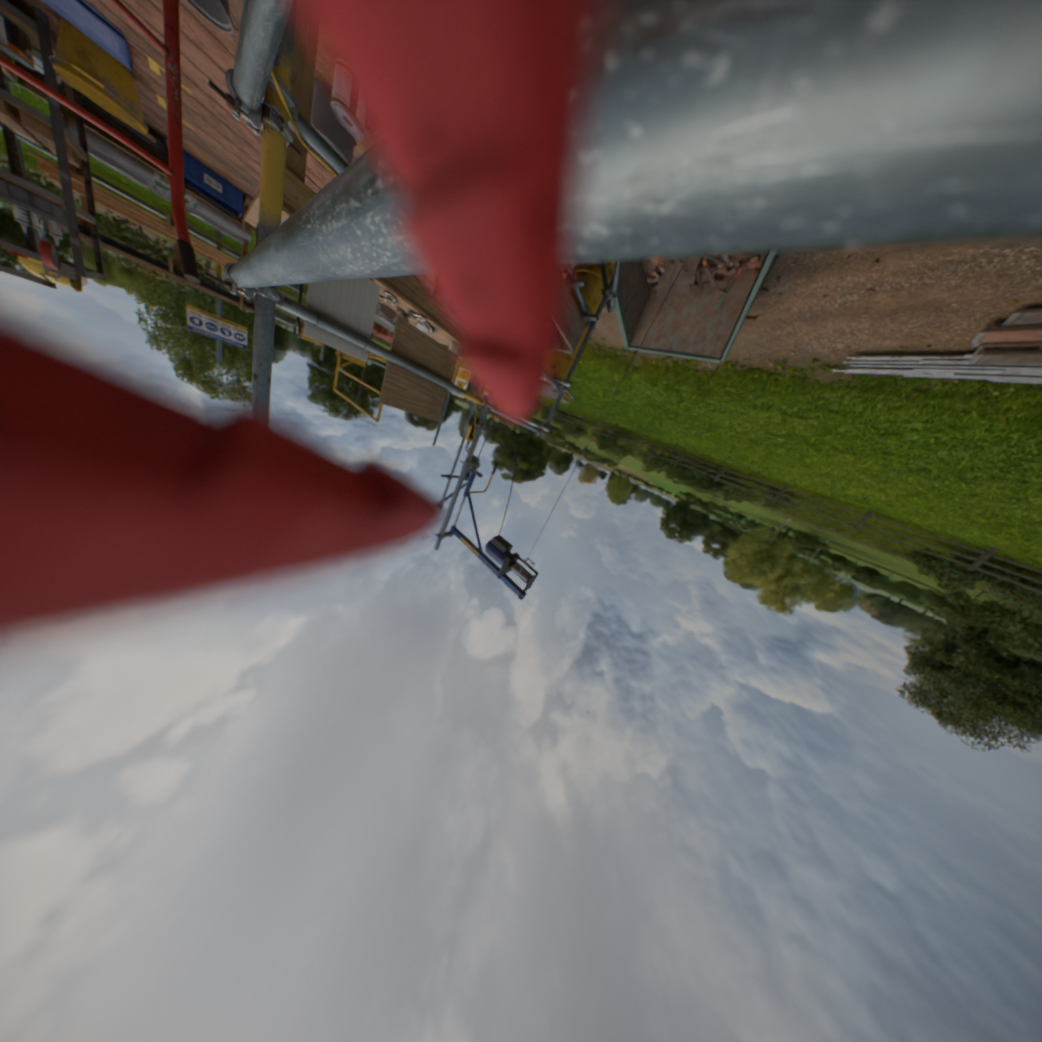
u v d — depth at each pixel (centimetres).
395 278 107.7
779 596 3915.6
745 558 3293.0
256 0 36.6
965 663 2314.9
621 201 5.6
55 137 144.0
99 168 1077.2
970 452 486.5
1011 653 2185.1
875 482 817.7
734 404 718.5
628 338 449.5
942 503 748.5
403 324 112.9
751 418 760.5
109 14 113.6
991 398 355.9
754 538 3338.0
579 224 6.5
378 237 12.1
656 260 317.8
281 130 60.7
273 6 36.2
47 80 135.6
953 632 2505.6
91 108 189.0
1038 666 2237.9
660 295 360.1
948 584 1030.4
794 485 1282.4
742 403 694.0
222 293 264.8
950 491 663.8
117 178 1117.0
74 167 188.8
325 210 14.2
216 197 242.5
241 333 307.5
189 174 213.7
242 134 157.7
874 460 677.9
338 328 93.3
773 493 1473.7
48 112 752.6
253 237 1127.5
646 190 5.2
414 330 117.7
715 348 385.9
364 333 103.7
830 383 471.9
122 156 190.0
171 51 61.1
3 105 132.4
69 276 169.1
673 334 414.6
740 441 989.3
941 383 370.8
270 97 57.9
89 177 182.2
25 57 132.9
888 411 476.0
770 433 807.4
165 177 205.1
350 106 80.5
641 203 5.4
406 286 112.3
